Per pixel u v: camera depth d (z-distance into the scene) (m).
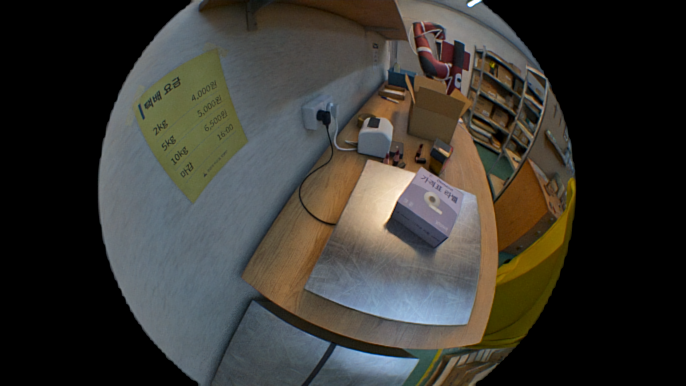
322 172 0.545
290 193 0.517
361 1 0.169
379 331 0.241
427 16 1.023
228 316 0.295
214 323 0.230
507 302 0.282
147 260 0.087
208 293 0.234
